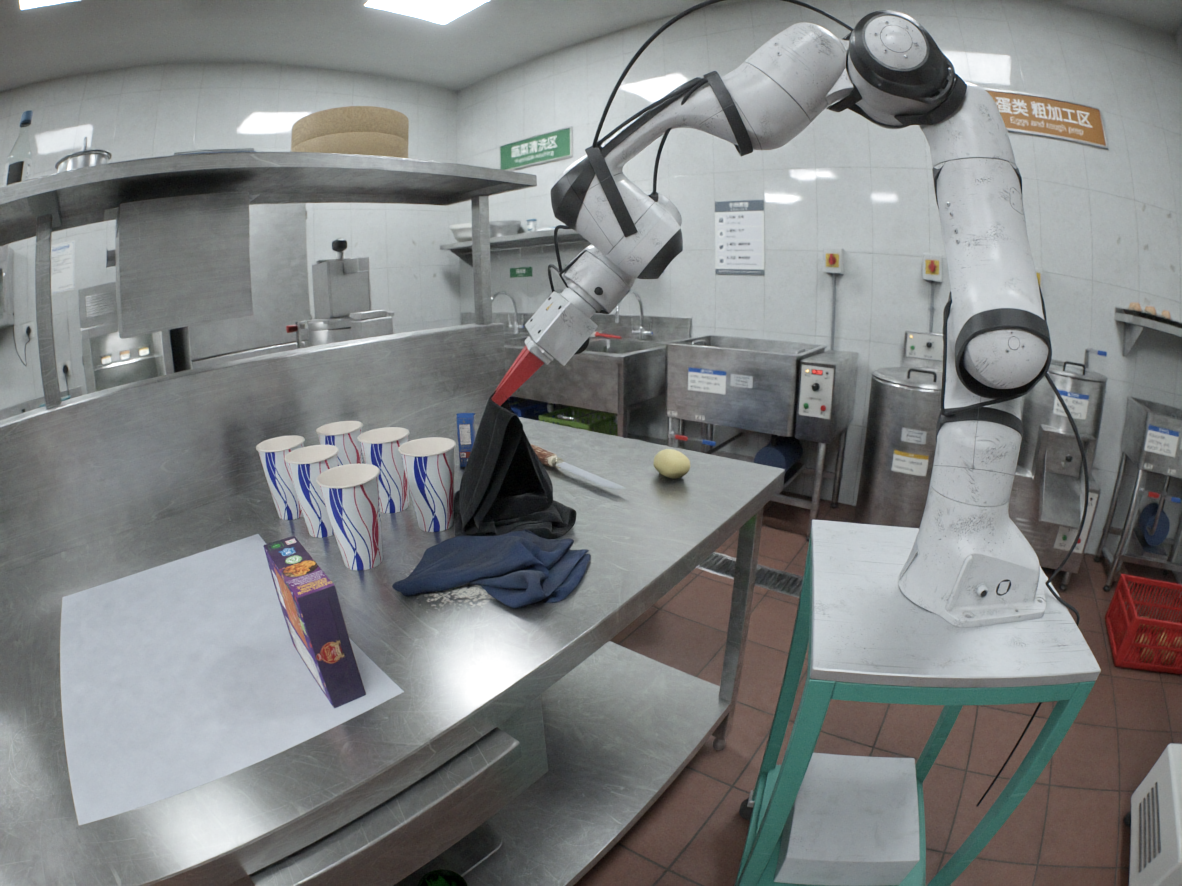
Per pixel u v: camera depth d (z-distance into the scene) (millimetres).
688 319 3122
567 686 1280
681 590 2061
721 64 2573
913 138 2073
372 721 426
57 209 565
